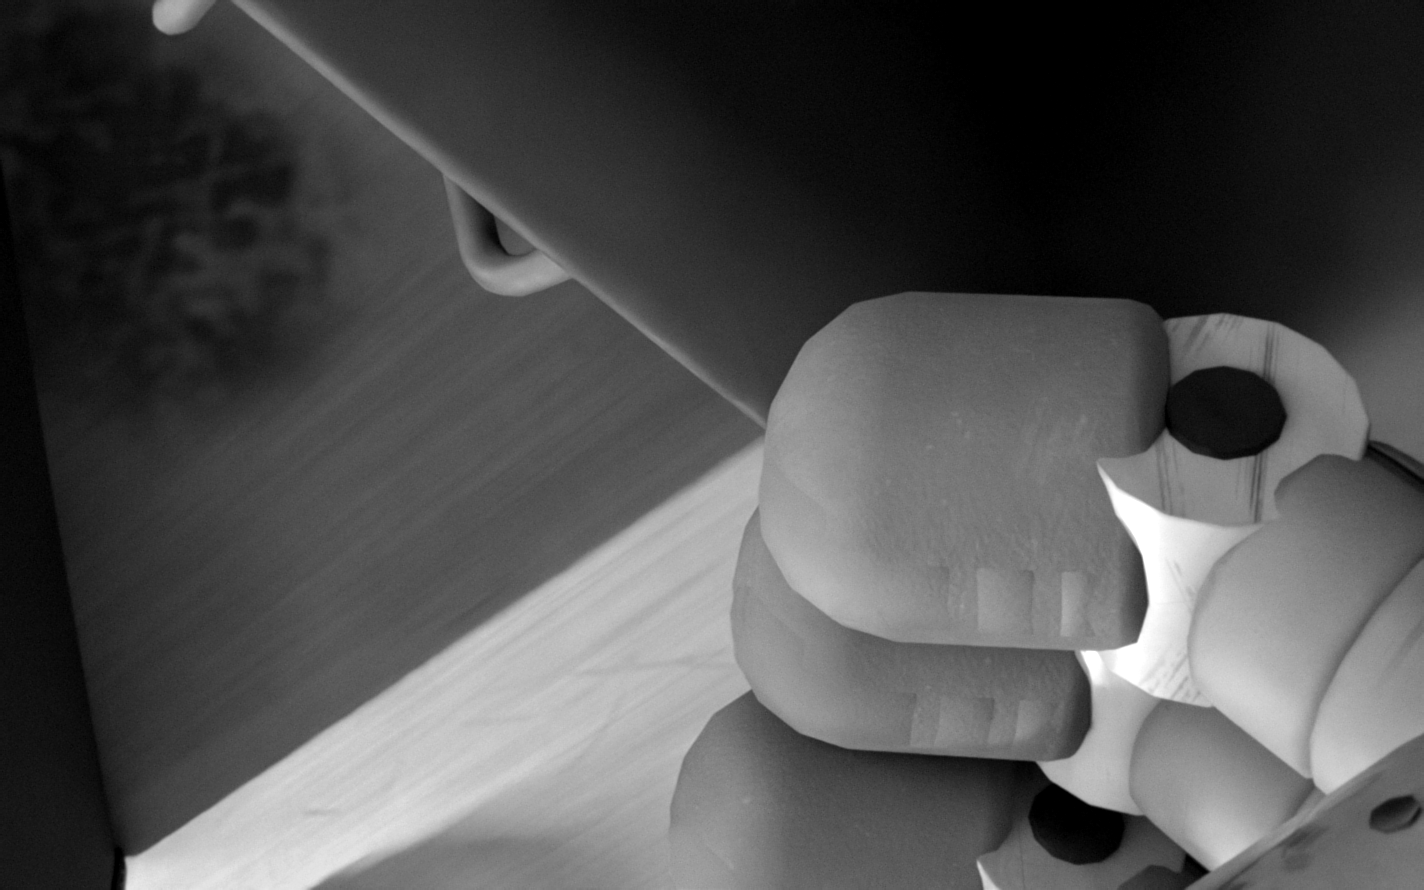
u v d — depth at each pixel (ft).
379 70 0.712
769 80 0.834
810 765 0.559
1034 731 0.529
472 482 1.470
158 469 1.448
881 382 0.466
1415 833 0.304
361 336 1.386
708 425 1.449
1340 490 0.441
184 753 1.632
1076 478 0.455
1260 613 0.439
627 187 0.767
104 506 1.467
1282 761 0.497
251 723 1.614
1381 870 0.301
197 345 1.383
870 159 0.869
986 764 0.563
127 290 1.352
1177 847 0.563
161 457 1.442
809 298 0.817
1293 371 0.465
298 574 1.517
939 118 0.931
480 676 1.593
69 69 1.247
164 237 1.327
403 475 1.463
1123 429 0.455
